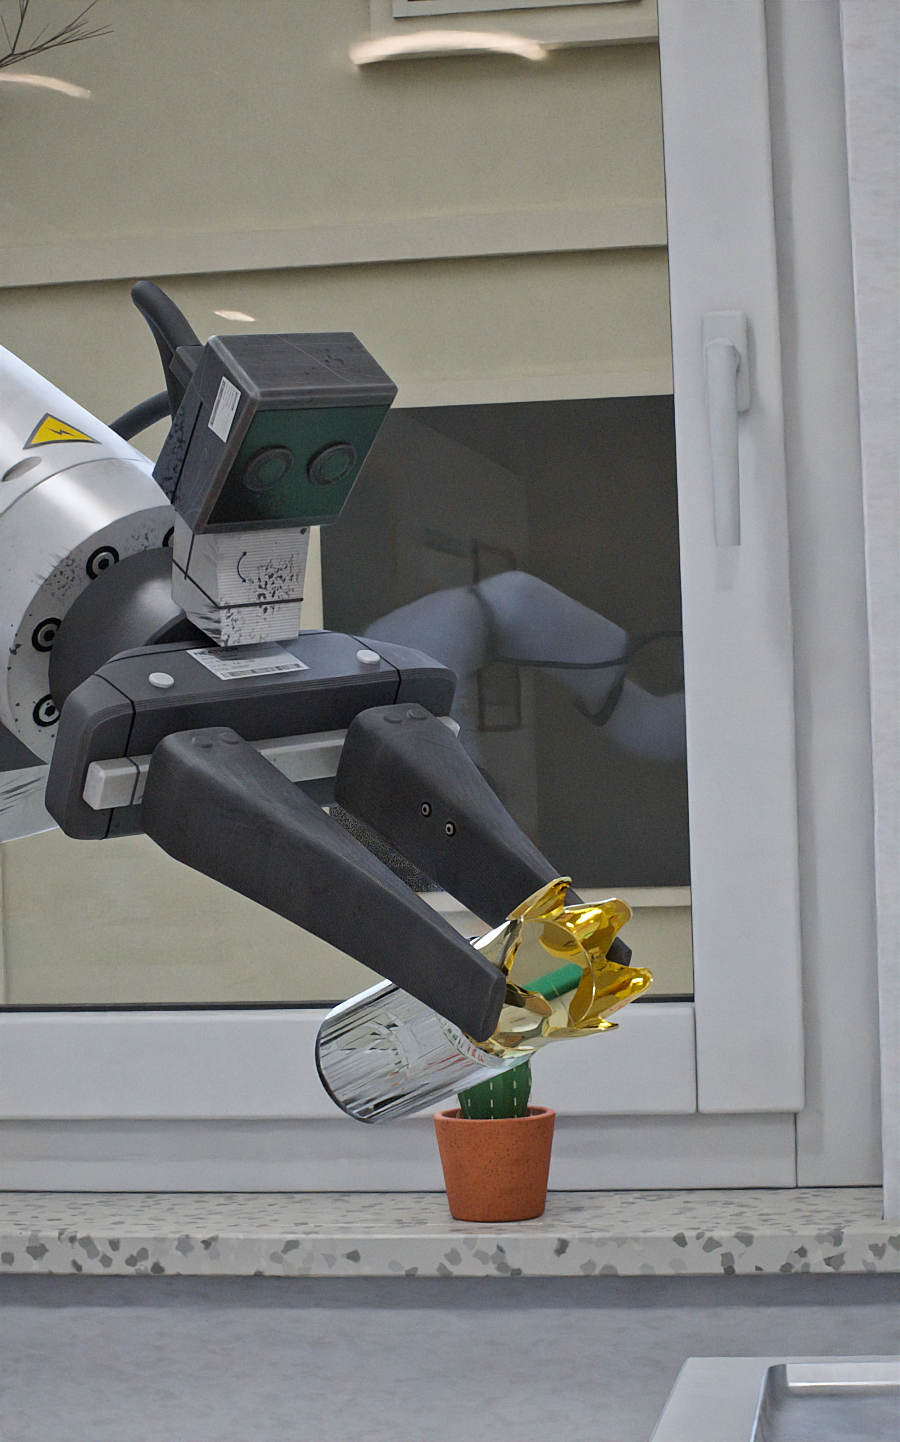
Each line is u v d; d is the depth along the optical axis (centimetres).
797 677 198.6
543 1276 184.9
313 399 66.6
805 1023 198.6
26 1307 194.7
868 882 197.8
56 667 71.8
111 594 71.2
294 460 67.7
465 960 62.0
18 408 75.8
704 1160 199.8
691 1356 187.0
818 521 198.4
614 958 63.8
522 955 63.0
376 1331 190.5
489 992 61.5
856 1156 198.0
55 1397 194.4
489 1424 189.2
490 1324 189.2
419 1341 190.0
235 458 66.6
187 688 67.8
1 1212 199.3
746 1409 150.3
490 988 61.5
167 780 66.3
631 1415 187.6
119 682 67.4
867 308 184.9
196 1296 192.6
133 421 82.9
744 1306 186.4
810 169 198.3
